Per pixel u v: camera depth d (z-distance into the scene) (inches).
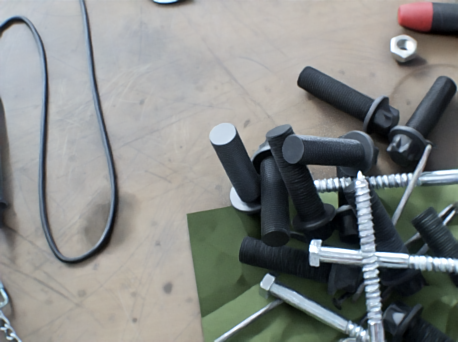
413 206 18.11
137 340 17.10
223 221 18.26
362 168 17.30
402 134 18.07
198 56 20.64
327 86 19.04
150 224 18.42
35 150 19.61
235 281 17.54
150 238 18.25
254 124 19.53
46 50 21.11
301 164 16.17
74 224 18.55
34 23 21.61
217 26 21.08
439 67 19.98
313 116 19.52
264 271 17.61
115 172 19.15
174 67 20.52
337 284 16.62
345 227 17.16
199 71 20.41
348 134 17.60
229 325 17.07
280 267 17.02
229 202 18.56
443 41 20.37
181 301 17.47
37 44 21.24
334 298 16.86
